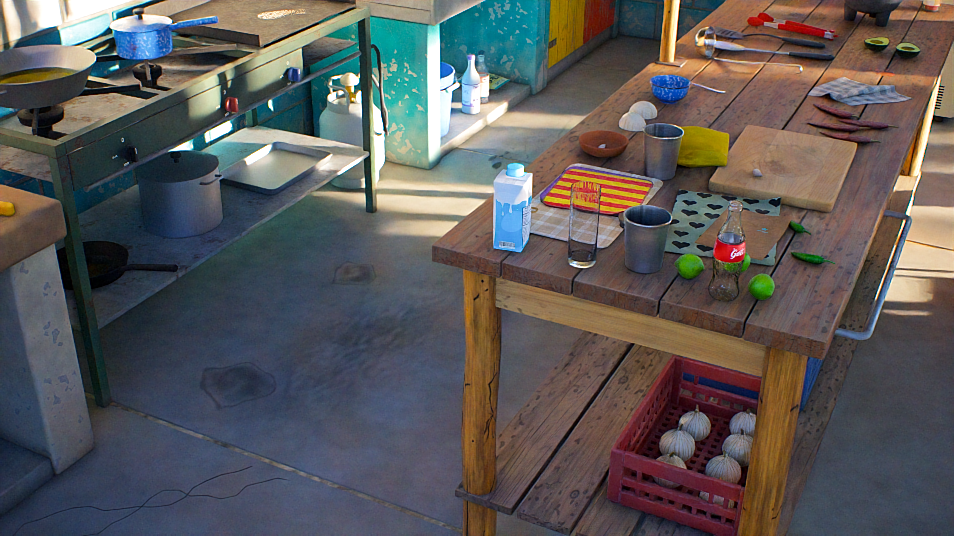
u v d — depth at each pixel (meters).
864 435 2.911
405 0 4.161
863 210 2.151
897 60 3.018
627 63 5.726
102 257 3.234
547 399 2.590
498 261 1.950
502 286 2.045
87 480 2.721
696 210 2.134
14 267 2.450
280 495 2.681
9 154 2.886
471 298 2.062
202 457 2.809
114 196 3.624
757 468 1.929
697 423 2.395
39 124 2.879
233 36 3.357
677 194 2.210
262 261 3.755
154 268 3.059
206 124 3.109
